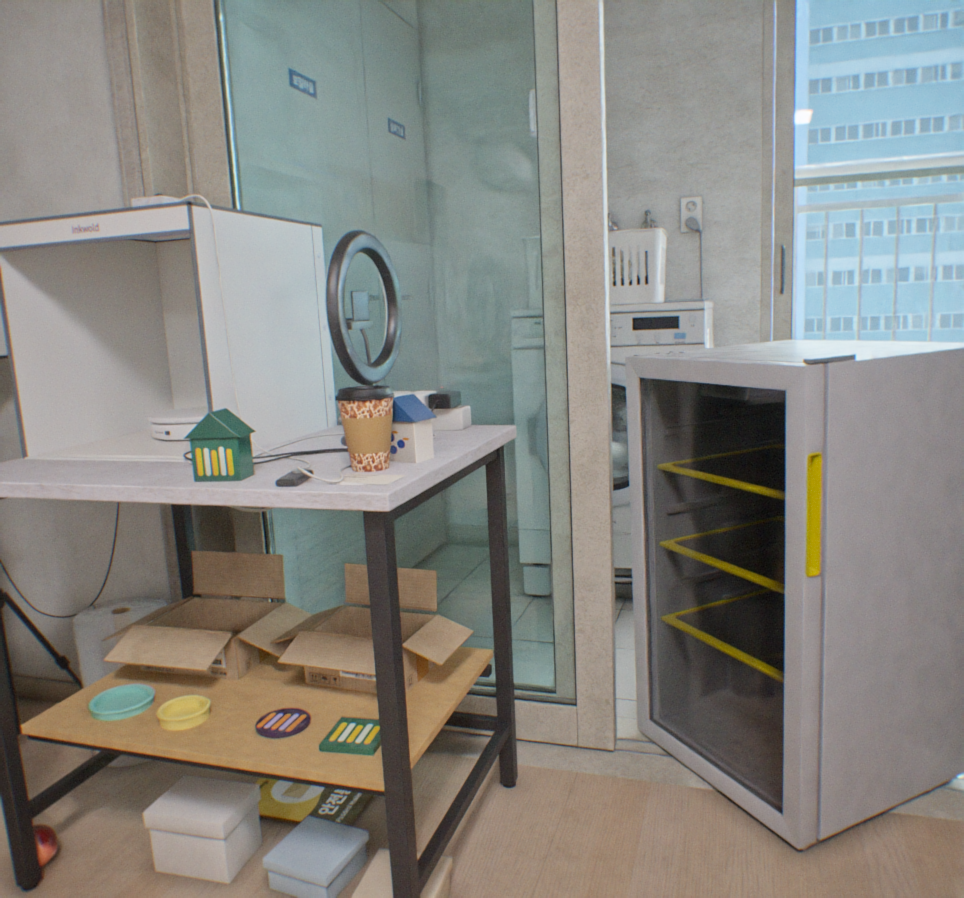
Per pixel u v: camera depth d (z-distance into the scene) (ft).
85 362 4.975
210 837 4.474
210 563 5.555
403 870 3.666
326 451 4.280
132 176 5.654
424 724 4.262
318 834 4.623
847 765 4.593
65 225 4.177
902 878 4.310
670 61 9.186
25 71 5.807
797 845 4.532
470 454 4.197
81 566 6.514
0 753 4.361
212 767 4.121
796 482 4.169
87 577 6.515
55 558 6.585
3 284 4.411
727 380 4.536
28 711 6.706
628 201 9.614
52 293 4.728
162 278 5.584
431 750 5.833
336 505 3.323
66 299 4.827
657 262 7.892
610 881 4.409
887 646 4.591
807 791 4.476
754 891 4.277
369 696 4.607
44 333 4.678
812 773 4.472
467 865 4.594
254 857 4.742
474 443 4.382
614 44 9.335
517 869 4.542
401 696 3.550
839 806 4.616
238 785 4.807
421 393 4.907
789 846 4.619
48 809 5.302
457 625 4.917
